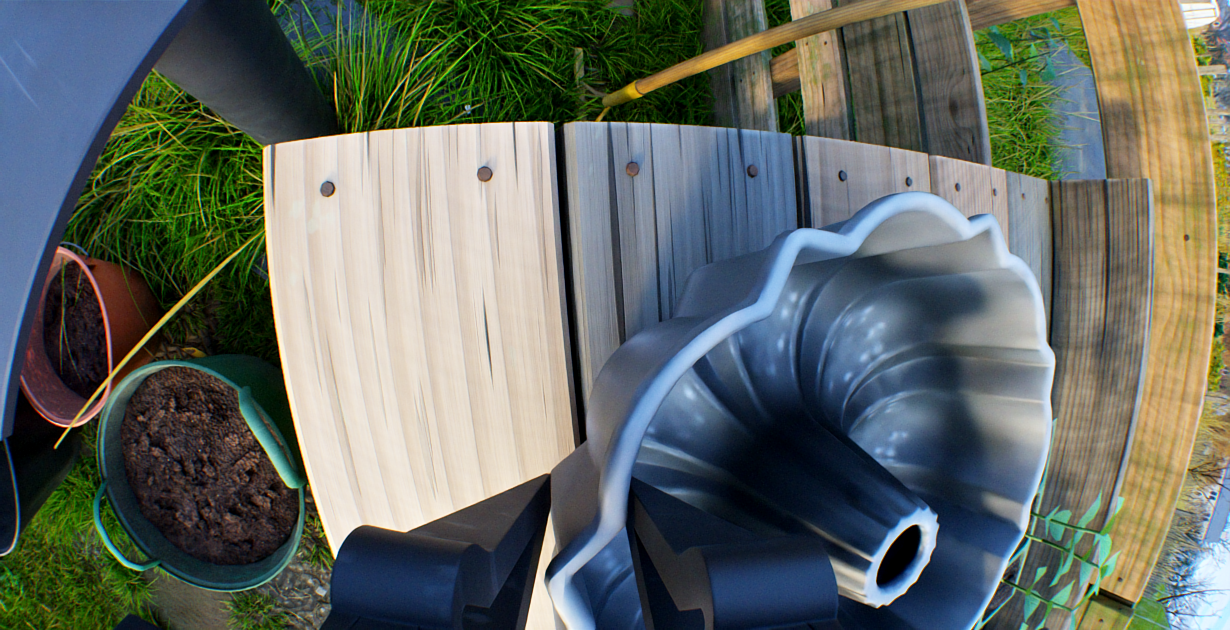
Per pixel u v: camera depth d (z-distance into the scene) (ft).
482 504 0.335
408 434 0.579
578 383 0.694
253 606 2.564
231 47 0.968
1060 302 1.201
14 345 0.246
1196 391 0.864
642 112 3.367
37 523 1.596
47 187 0.254
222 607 2.474
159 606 2.213
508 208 0.599
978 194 0.994
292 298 0.505
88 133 0.274
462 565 0.206
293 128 1.798
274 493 2.004
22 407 1.240
